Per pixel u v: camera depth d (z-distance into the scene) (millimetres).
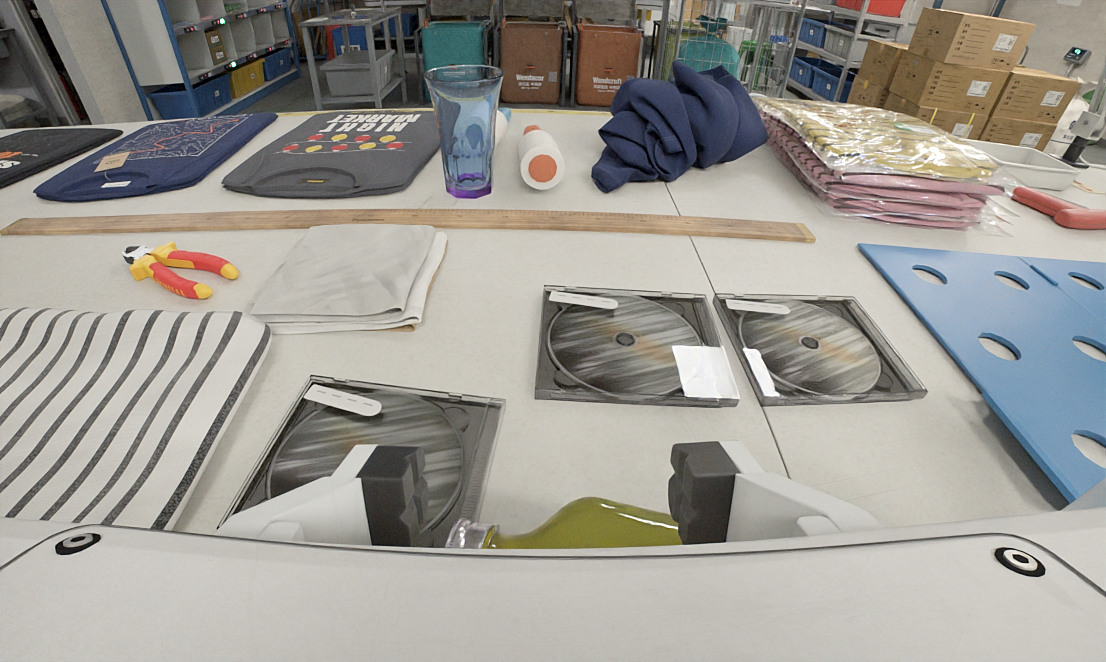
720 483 92
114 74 3016
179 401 294
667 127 628
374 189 586
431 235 486
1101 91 807
